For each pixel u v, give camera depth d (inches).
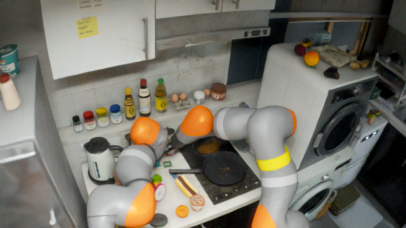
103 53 40.06
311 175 62.58
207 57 65.13
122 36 39.95
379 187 91.28
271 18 66.92
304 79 53.22
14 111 29.05
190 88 68.25
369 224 86.52
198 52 63.18
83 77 53.56
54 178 31.91
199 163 62.43
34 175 26.04
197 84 68.51
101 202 33.00
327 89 49.04
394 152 83.24
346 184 100.52
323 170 64.01
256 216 38.94
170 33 44.37
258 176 60.77
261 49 71.53
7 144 25.04
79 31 36.19
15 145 25.49
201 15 44.93
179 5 41.17
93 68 40.66
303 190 64.87
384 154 87.53
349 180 97.16
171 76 63.70
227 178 59.36
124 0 36.76
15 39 42.02
